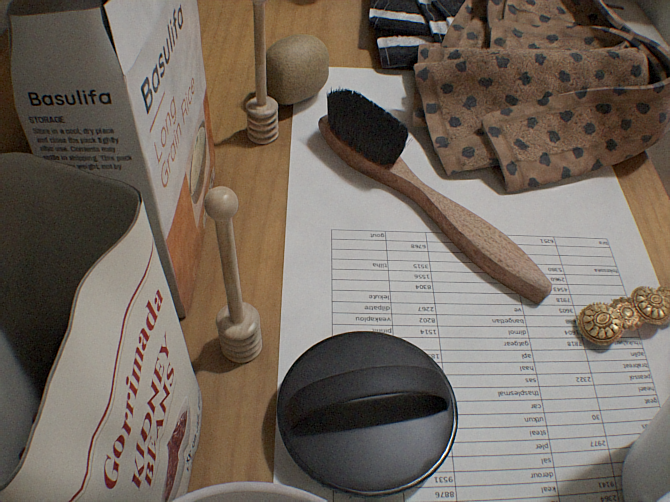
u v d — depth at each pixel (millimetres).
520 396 281
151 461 180
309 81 385
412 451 243
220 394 277
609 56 355
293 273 321
